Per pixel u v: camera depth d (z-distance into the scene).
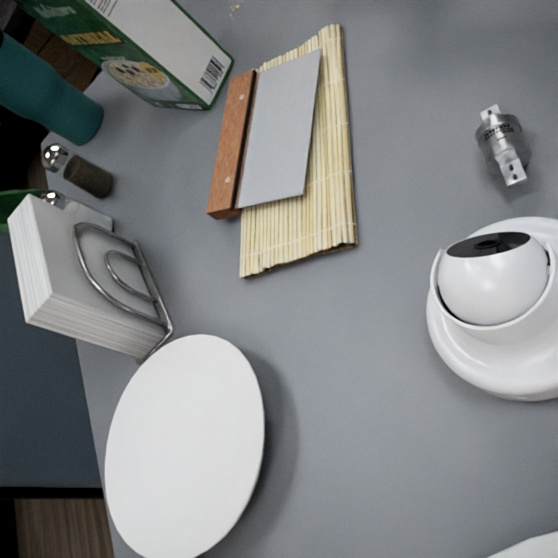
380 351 0.398
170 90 0.620
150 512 0.455
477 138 0.384
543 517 0.304
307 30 0.575
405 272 0.408
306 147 0.489
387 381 0.387
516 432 0.326
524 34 0.416
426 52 0.468
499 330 0.283
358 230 0.447
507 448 0.326
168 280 0.572
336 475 0.386
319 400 0.415
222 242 0.542
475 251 0.288
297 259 0.473
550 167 0.369
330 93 0.507
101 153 0.755
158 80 0.606
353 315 0.422
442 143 0.427
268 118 0.532
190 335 0.524
